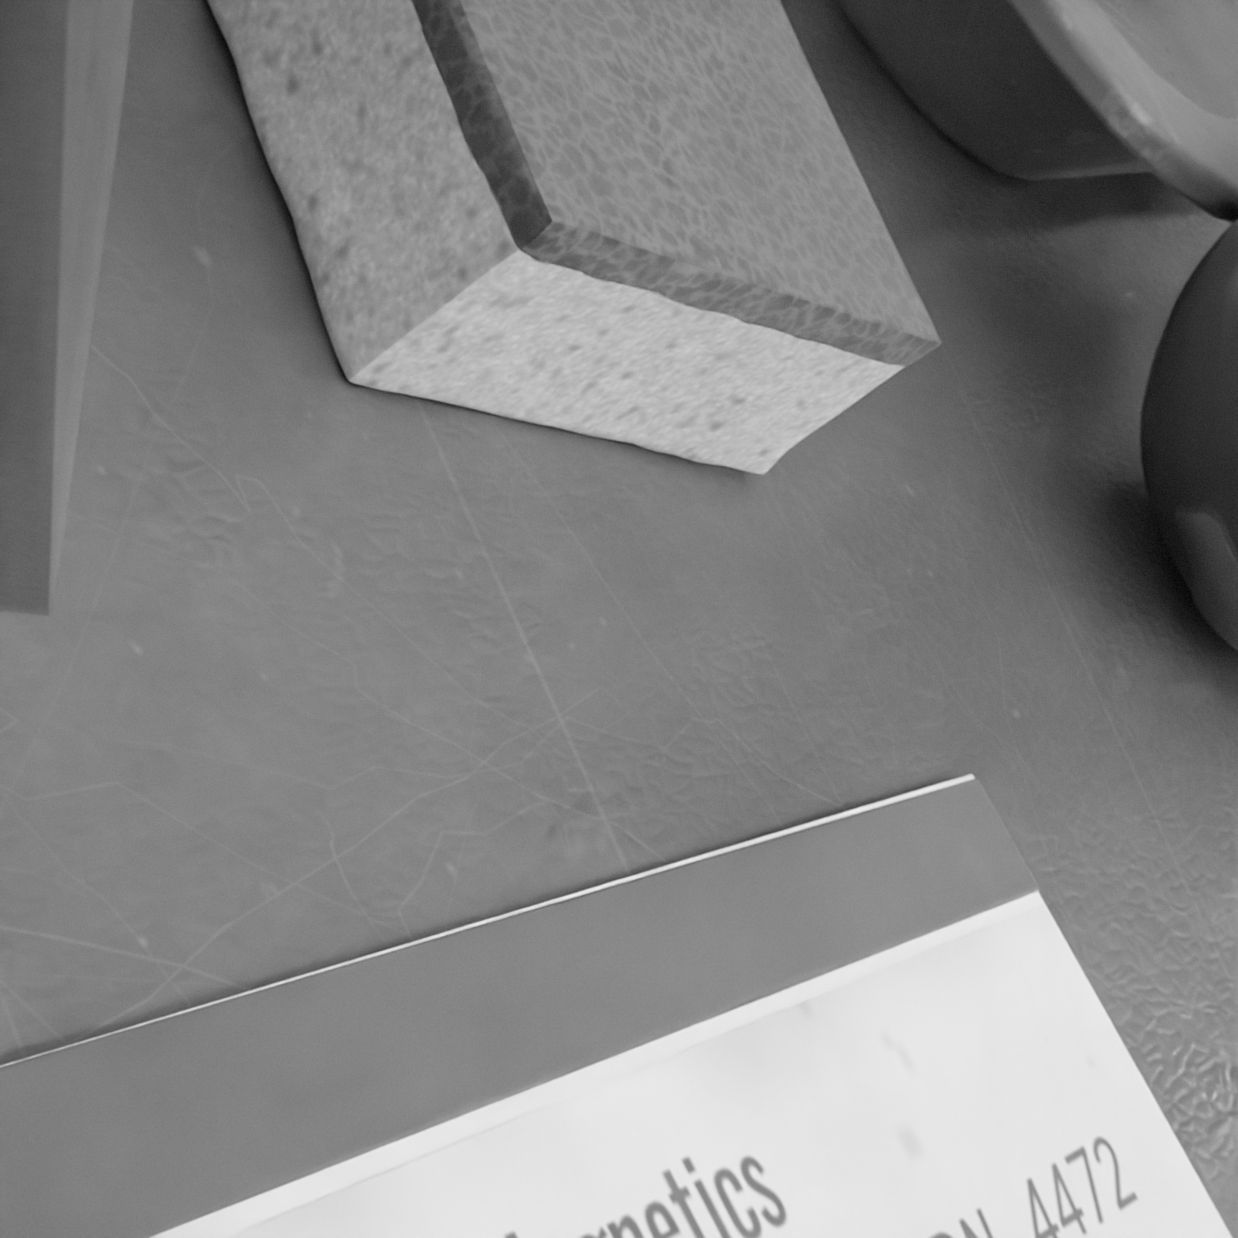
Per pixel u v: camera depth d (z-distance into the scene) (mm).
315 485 224
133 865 187
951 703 287
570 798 228
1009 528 320
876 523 295
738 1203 214
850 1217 224
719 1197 212
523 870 218
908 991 248
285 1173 180
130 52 237
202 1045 180
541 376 246
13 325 69
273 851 198
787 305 250
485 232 227
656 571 257
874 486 299
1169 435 331
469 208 228
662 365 253
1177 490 331
